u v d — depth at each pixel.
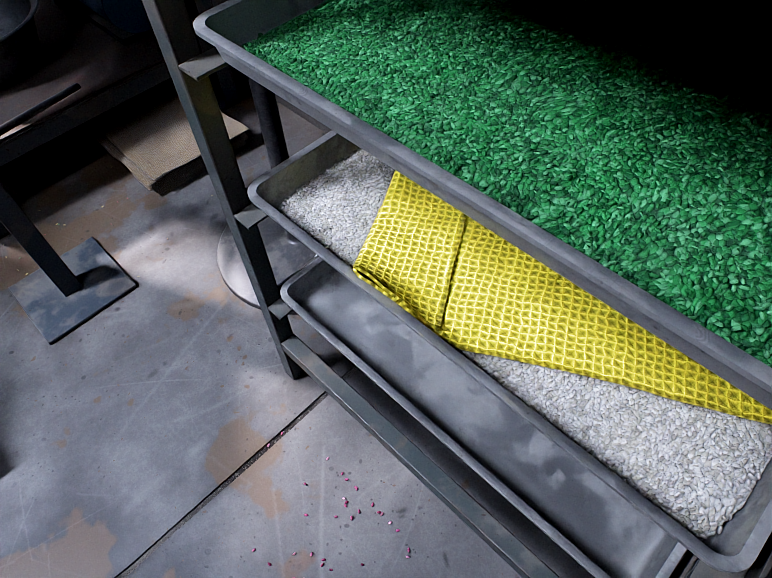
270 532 0.792
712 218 0.331
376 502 0.810
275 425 0.888
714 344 0.248
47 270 0.985
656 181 0.349
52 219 1.181
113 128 1.263
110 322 1.018
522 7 0.479
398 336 0.716
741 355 0.244
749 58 0.420
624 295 0.266
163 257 1.105
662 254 0.316
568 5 0.477
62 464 0.863
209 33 0.422
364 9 0.491
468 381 0.675
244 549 0.780
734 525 0.393
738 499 0.404
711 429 0.436
